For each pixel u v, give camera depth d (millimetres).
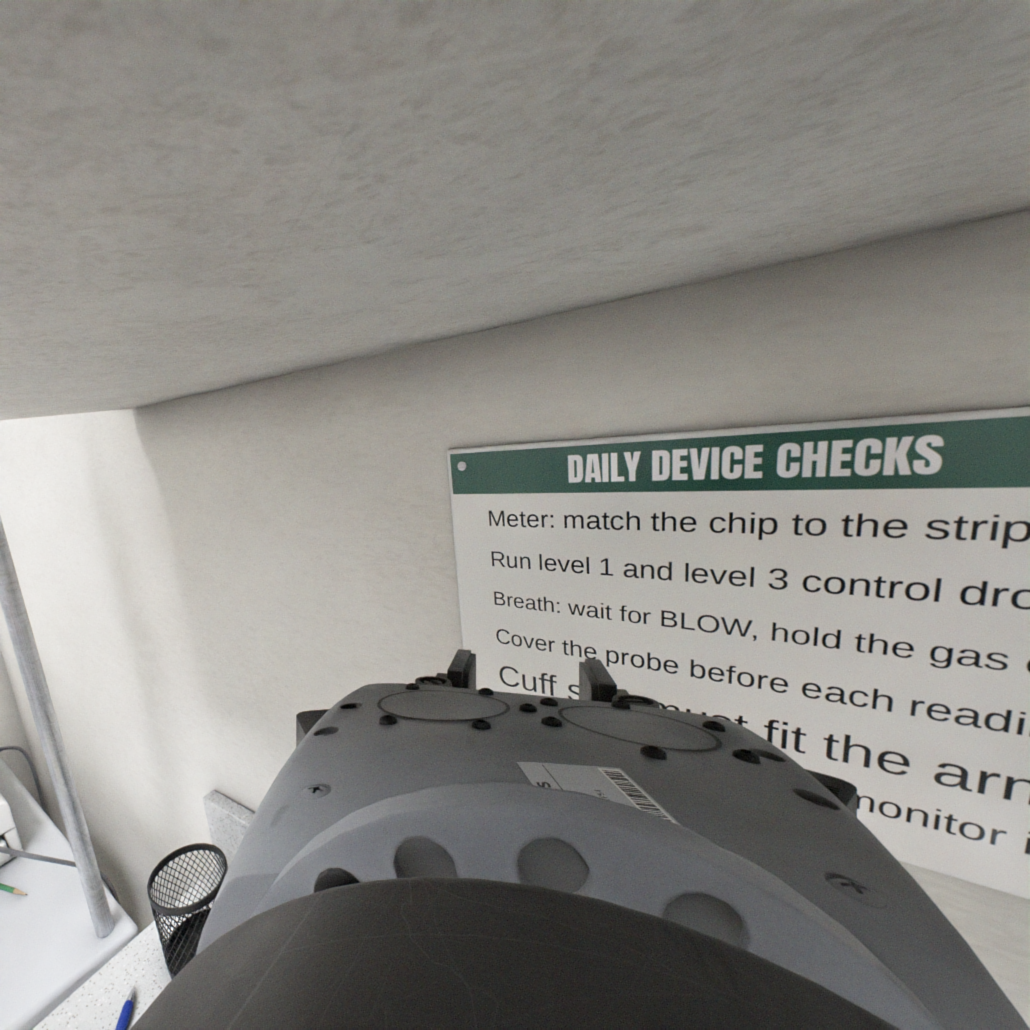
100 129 61
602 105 72
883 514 221
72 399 373
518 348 301
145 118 60
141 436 572
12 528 895
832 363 223
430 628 391
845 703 245
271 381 430
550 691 338
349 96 61
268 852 71
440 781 84
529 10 52
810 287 221
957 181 134
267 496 468
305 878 59
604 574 299
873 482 221
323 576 449
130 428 582
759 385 239
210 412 488
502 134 76
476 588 353
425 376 342
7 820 782
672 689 291
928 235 198
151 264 110
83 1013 522
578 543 304
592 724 111
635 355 266
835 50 66
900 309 207
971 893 237
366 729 111
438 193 94
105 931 645
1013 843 222
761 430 240
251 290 143
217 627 573
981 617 211
